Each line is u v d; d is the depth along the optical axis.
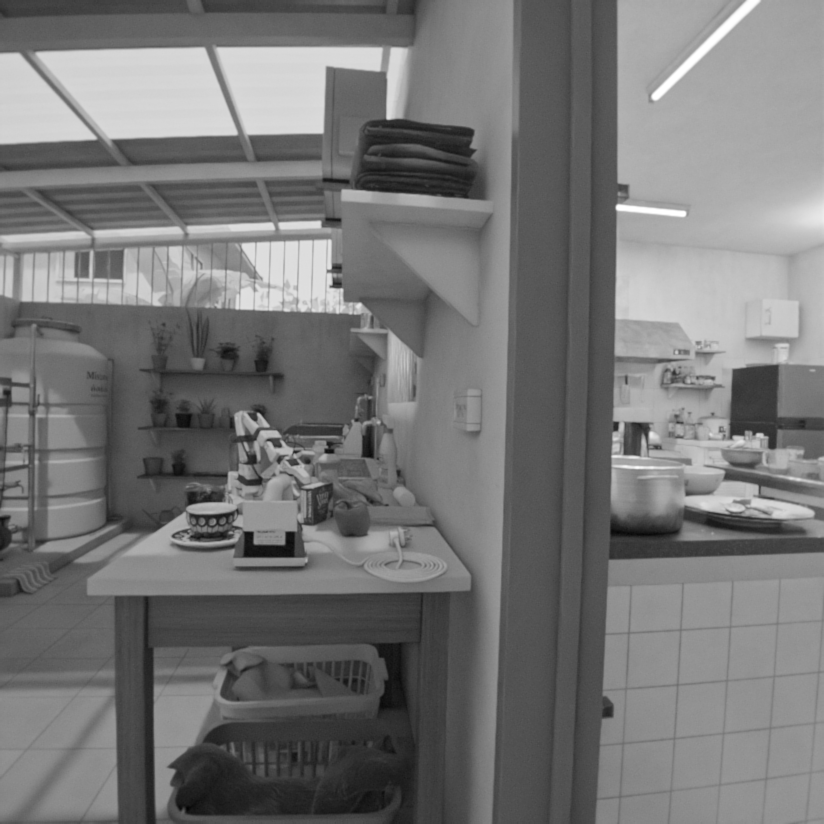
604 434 0.768
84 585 2.925
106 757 1.500
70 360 3.581
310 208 4.285
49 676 1.934
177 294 5.651
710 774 0.907
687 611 0.896
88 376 3.707
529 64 0.748
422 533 1.157
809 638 0.930
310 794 1.149
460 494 1.085
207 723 1.697
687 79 2.459
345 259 1.194
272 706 1.380
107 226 4.280
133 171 3.166
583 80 0.747
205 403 4.277
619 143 3.108
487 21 0.944
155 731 1.639
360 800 1.105
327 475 1.396
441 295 0.958
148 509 4.394
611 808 0.882
